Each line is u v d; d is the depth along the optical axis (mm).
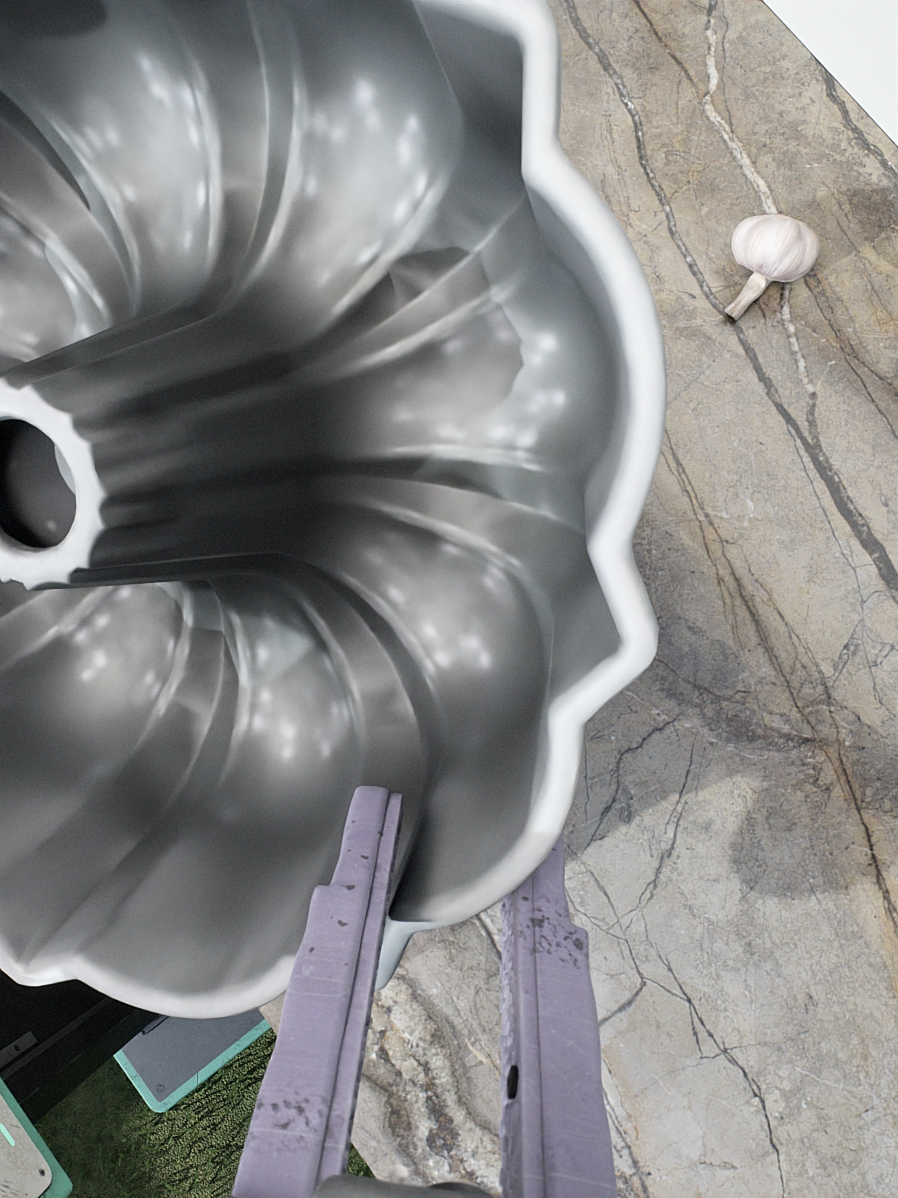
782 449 595
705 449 598
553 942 168
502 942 185
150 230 250
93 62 232
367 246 236
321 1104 131
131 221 250
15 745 281
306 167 232
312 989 149
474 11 132
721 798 574
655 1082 559
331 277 239
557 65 131
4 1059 707
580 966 164
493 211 219
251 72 228
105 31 226
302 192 235
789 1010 559
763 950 563
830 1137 550
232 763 282
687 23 629
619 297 138
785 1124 552
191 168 244
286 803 276
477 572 254
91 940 225
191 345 212
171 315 224
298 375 233
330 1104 132
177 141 243
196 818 268
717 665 583
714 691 582
